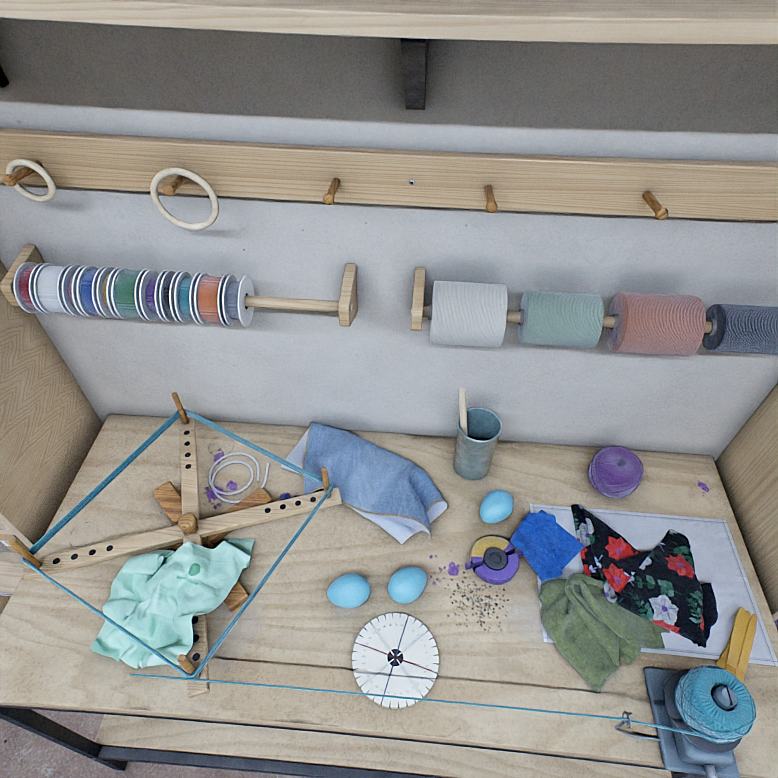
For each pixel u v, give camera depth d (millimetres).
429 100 762
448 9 522
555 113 762
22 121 834
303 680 973
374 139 807
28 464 1137
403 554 1122
